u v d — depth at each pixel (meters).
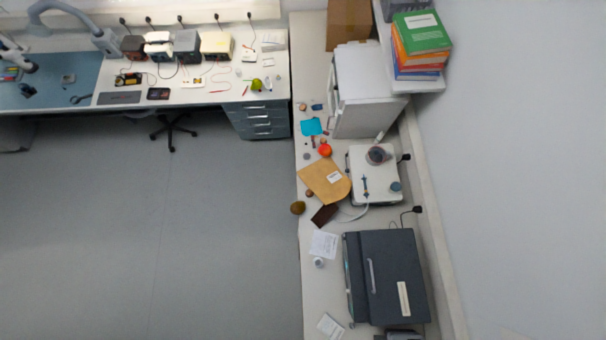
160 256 1.980
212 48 1.604
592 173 0.464
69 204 2.133
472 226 0.799
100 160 2.270
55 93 1.609
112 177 2.212
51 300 1.882
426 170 1.046
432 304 1.053
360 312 0.928
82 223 2.076
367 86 1.018
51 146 2.323
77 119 2.420
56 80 1.644
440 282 0.919
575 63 0.483
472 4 0.749
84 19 1.461
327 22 1.437
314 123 1.351
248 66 1.670
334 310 1.050
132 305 1.864
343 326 1.023
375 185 1.106
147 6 1.563
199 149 2.297
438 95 0.951
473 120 0.769
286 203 2.115
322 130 1.334
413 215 1.182
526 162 0.597
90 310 1.856
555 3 0.514
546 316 0.568
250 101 1.587
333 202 1.098
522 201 0.613
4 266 1.968
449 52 0.871
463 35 0.795
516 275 0.642
